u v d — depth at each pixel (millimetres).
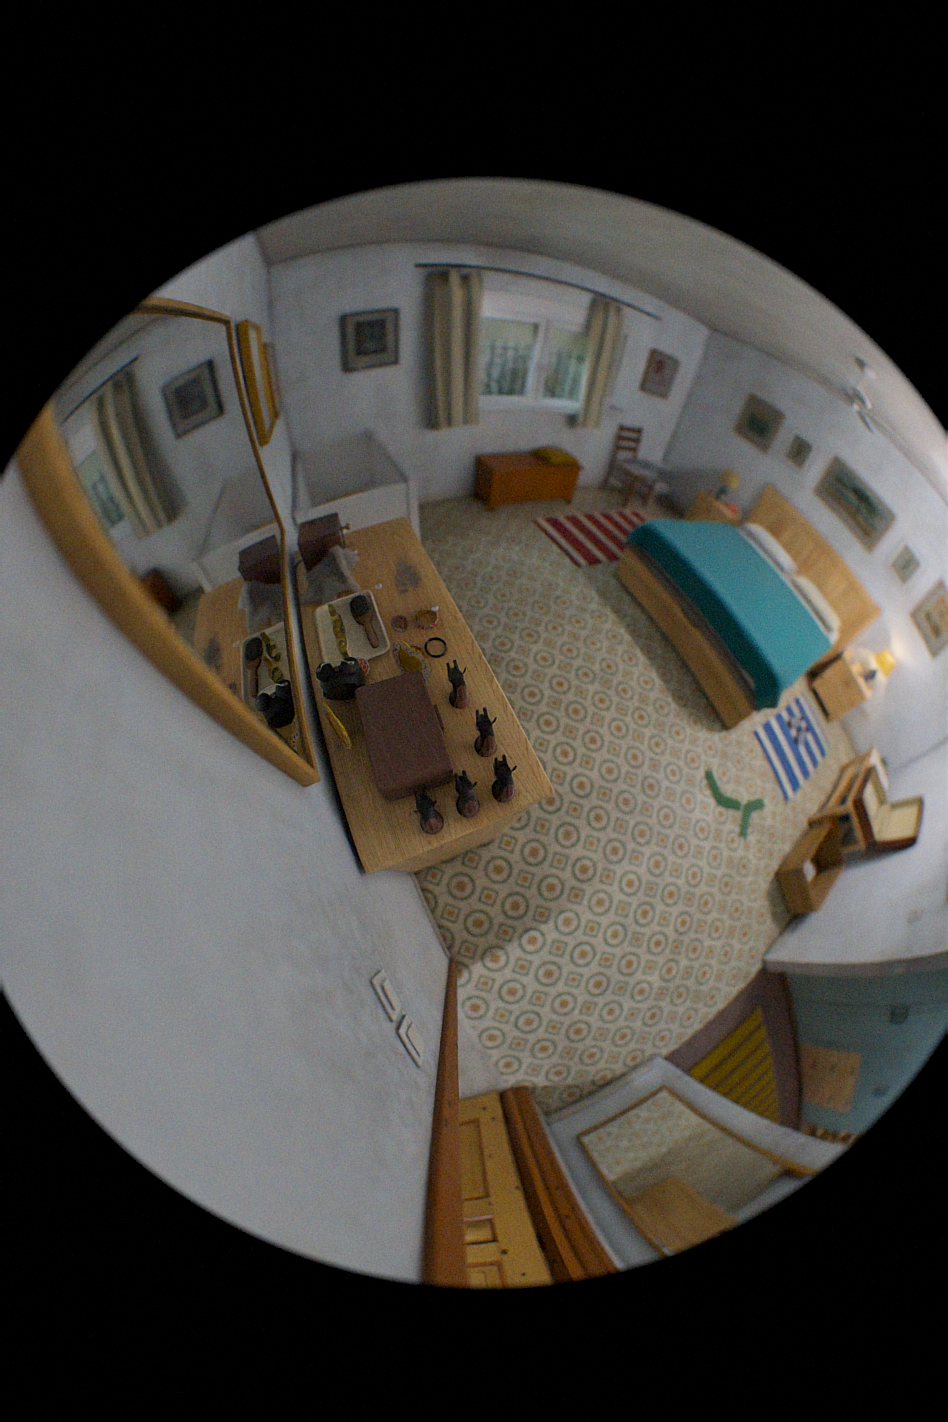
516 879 1571
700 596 1861
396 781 681
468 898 1517
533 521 2761
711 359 1475
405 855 716
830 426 907
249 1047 132
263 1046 146
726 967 1376
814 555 1918
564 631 2217
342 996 324
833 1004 783
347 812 741
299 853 430
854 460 911
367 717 732
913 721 1306
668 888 1583
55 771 74
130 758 154
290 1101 120
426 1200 97
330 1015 270
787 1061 945
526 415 2223
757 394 1380
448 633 967
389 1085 264
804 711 2208
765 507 2183
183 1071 63
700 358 1564
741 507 2490
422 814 681
